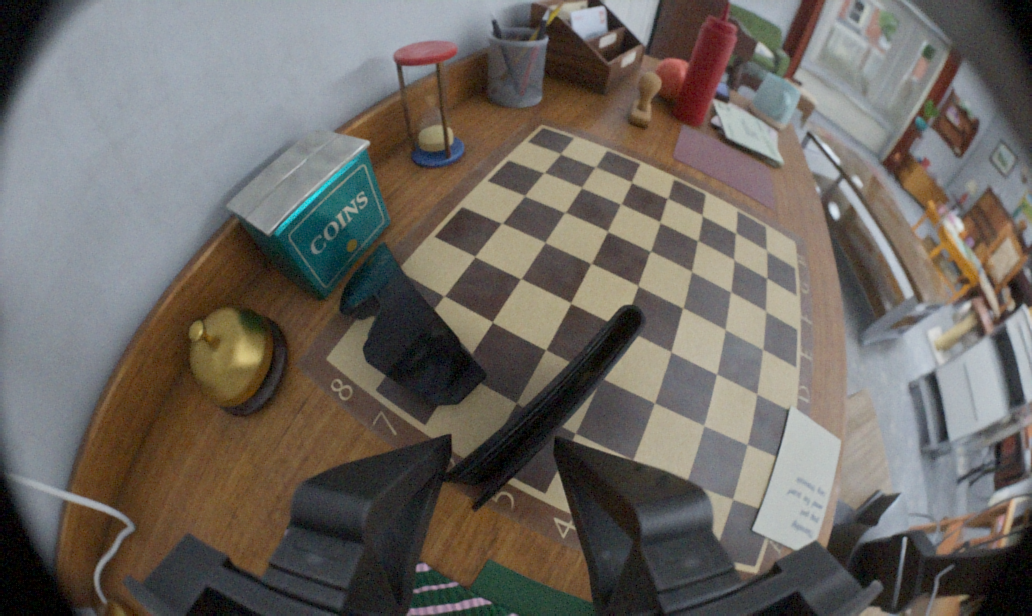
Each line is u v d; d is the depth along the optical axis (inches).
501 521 6.51
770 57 100.10
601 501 3.01
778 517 6.22
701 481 7.09
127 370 4.87
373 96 11.78
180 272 6.75
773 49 105.36
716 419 8.06
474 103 16.48
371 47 10.15
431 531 6.22
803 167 17.18
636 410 8.19
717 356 9.16
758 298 10.51
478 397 8.18
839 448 7.18
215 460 6.03
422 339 7.24
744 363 9.05
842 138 107.07
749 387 8.60
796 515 6.16
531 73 15.42
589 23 18.16
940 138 68.42
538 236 11.26
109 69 2.12
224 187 7.55
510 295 9.91
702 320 9.85
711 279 10.81
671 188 13.45
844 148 53.05
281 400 7.46
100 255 3.80
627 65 19.72
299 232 7.31
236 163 7.62
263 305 9.01
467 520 6.46
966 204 62.63
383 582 2.11
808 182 16.10
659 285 10.49
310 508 2.01
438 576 5.48
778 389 8.55
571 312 9.73
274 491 6.04
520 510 6.68
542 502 6.82
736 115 18.73
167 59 3.67
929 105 58.42
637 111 16.11
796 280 11.19
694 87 15.36
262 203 6.81
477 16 14.32
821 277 11.48
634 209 12.42
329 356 8.37
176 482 5.19
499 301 9.77
